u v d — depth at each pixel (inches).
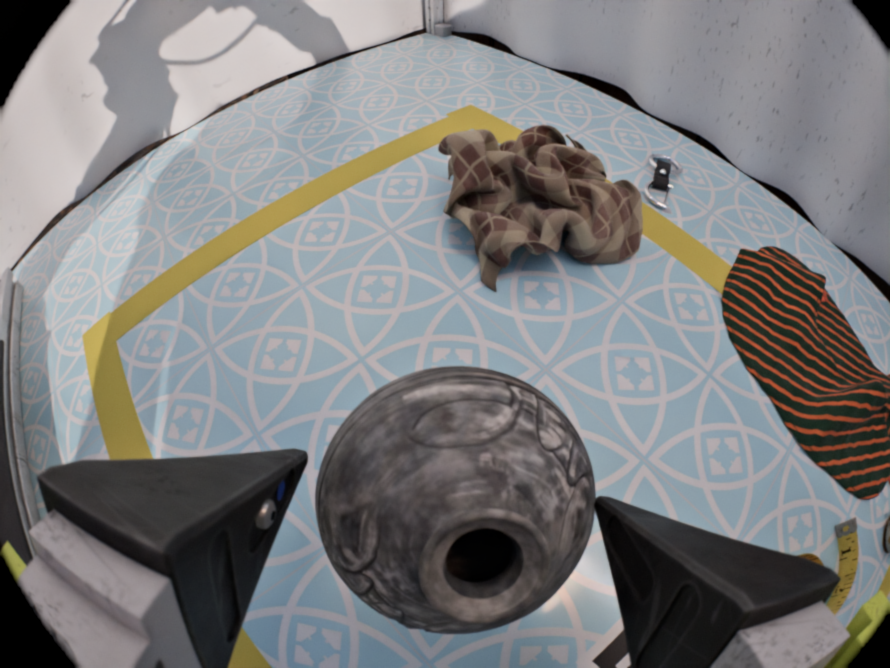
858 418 7.24
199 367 9.12
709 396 8.64
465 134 10.71
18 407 7.83
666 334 9.57
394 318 9.87
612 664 5.69
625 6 13.95
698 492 7.45
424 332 9.65
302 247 11.23
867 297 10.37
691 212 12.13
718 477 7.59
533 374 9.04
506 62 18.48
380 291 10.31
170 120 15.45
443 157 13.47
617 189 11.03
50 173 11.96
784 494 7.19
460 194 10.40
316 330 9.70
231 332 9.68
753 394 8.61
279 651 5.80
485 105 15.64
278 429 8.32
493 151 11.25
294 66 18.61
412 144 13.95
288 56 17.95
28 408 8.11
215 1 12.98
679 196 12.57
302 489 7.64
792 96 10.18
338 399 8.73
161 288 10.54
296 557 6.88
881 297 10.40
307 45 18.06
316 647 5.93
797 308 9.61
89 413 8.27
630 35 14.91
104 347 9.40
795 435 7.87
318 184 12.80
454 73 17.59
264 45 16.65
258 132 15.16
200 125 16.24
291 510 7.39
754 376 8.81
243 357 9.29
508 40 19.65
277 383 8.92
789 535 6.65
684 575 2.18
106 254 11.58
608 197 11.17
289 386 8.89
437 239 11.28
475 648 6.03
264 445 8.12
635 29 14.47
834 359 8.93
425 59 18.76
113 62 11.36
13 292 10.09
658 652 2.12
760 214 12.33
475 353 9.34
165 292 10.45
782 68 9.71
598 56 16.77
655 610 2.33
